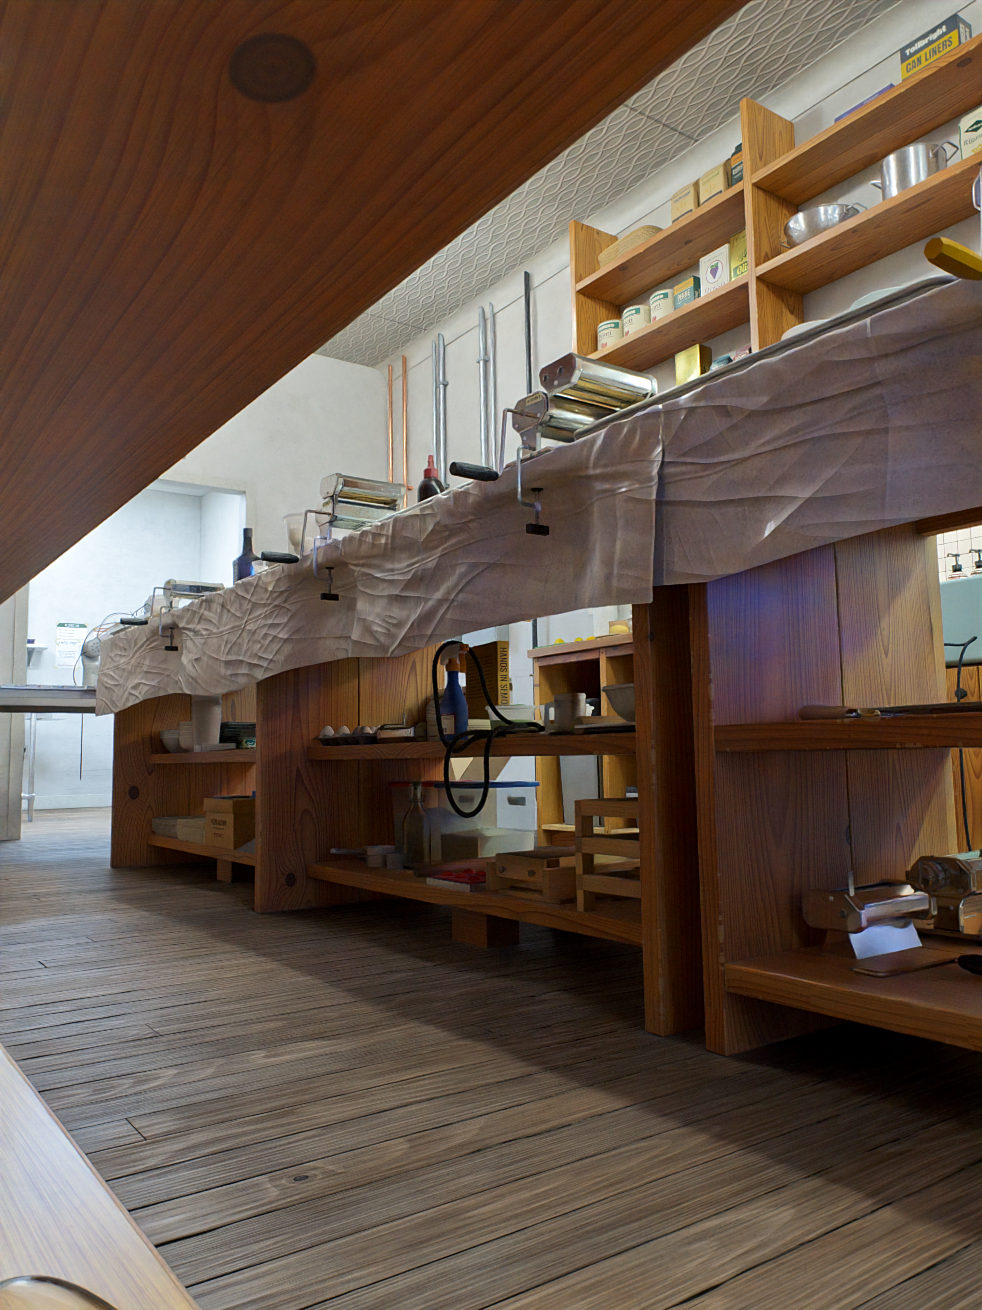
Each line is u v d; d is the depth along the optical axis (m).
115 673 3.804
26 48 0.204
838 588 1.579
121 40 0.202
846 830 1.530
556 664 4.548
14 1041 1.472
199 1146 1.056
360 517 2.374
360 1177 0.970
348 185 0.254
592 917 1.769
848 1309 0.726
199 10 0.194
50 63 0.208
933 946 1.433
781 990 1.264
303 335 0.343
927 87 3.510
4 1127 0.614
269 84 0.216
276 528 6.648
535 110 0.226
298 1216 0.889
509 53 0.208
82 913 2.733
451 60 0.209
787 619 1.497
